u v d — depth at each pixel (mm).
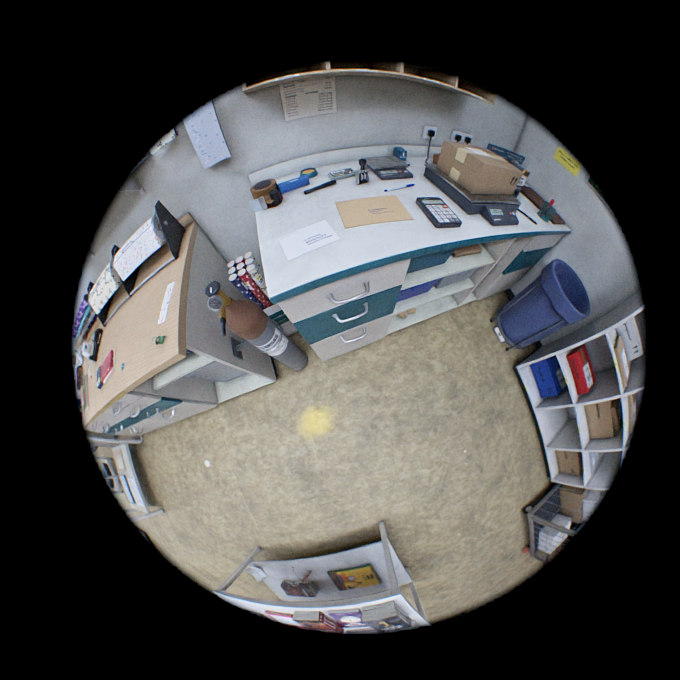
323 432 1201
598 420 589
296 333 1410
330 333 879
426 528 972
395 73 186
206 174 476
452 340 1395
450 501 1033
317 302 611
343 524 997
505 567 702
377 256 493
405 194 599
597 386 649
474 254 883
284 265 486
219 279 833
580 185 379
